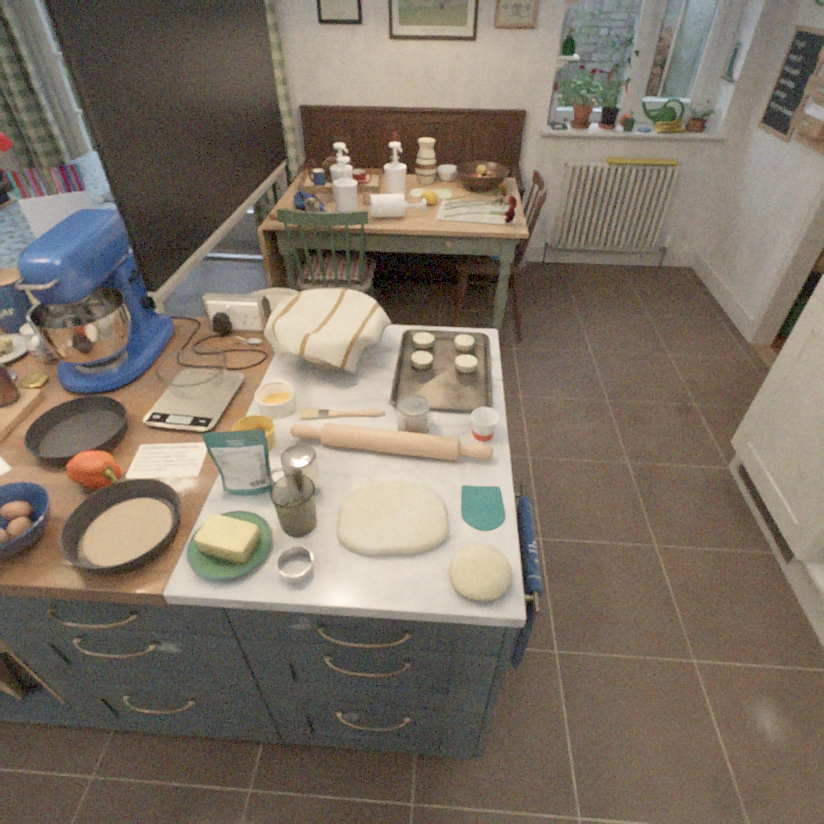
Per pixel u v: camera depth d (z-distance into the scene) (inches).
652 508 87.21
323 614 37.88
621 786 57.85
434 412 49.92
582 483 91.25
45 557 37.62
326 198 113.15
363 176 114.67
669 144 135.67
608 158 136.55
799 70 111.84
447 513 40.85
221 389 51.20
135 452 45.63
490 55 125.92
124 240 53.09
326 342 49.51
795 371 75.42
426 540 37.91
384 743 54.54
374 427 48.27
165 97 73.23
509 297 141.14
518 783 57.99
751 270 126.33
